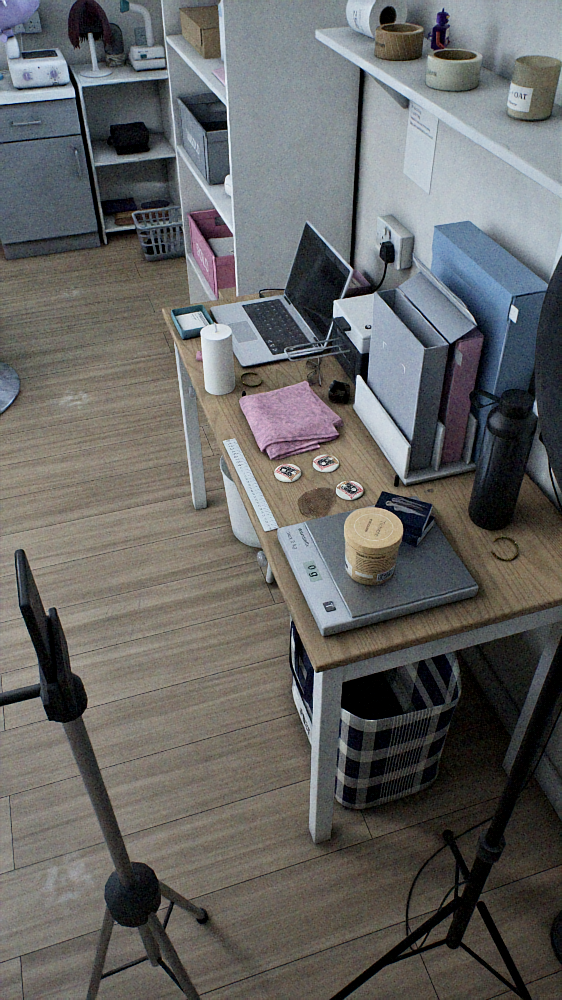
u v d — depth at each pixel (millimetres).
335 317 1883
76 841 1843
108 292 3856
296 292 2169
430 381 1512
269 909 1727
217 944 1676
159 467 2857
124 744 2029
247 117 2014
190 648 2254
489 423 1407
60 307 3750
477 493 1509
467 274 1522
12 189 3874
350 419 1821
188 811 1895
